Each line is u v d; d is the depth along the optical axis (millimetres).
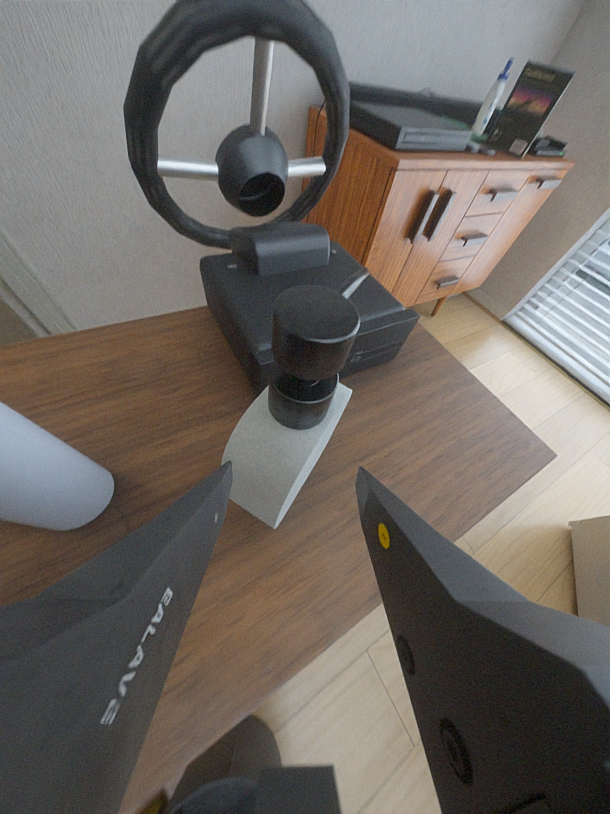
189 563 71
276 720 577
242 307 256
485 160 749
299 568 209
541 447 312
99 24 549
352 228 828
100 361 286
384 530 80
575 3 962
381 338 289
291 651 181
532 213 1078
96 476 194
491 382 1280
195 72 658
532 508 946
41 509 159
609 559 755
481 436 308
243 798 513
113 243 844
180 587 68
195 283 1077
